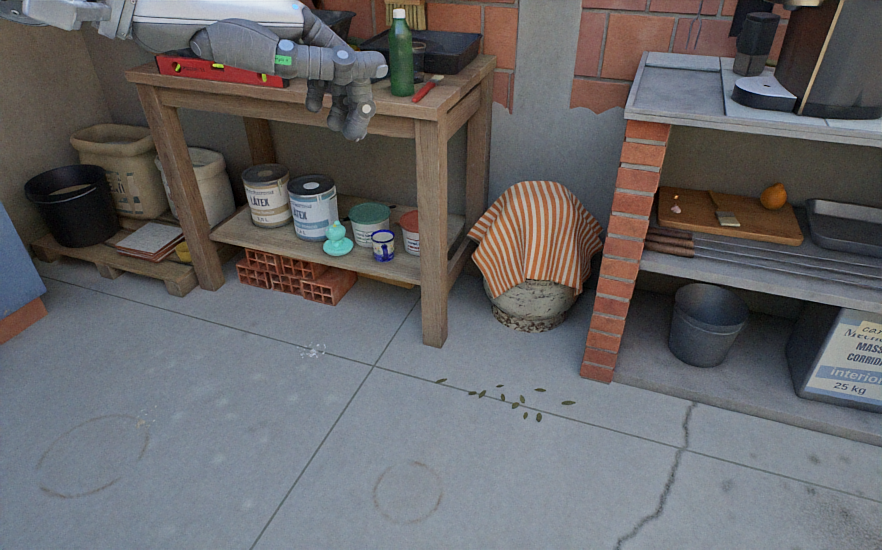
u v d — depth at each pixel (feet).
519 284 6.154
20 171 7.614
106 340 6.573
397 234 6.967
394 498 4.864
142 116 8.506
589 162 6.441
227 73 5.329
